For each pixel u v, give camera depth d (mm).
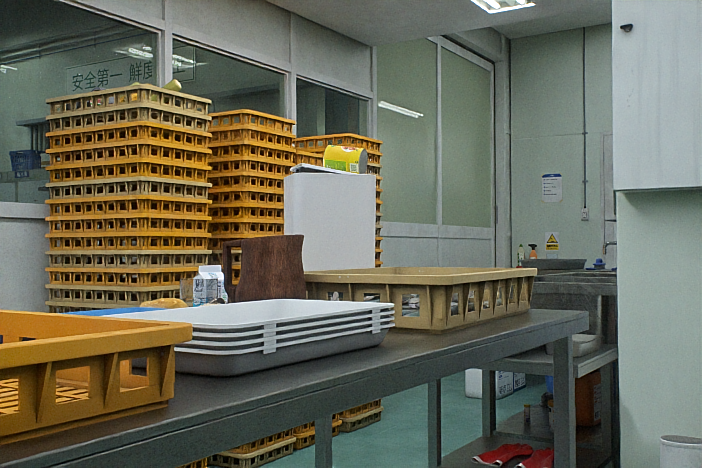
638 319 2690
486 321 1580
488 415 3267
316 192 1968
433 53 7066
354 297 1446
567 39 8045
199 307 1164
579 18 7637
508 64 8384
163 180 3007
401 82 6530
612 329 3259
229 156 3527
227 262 1434
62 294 3184
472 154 7808
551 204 8104
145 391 713
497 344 1355
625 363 2711
